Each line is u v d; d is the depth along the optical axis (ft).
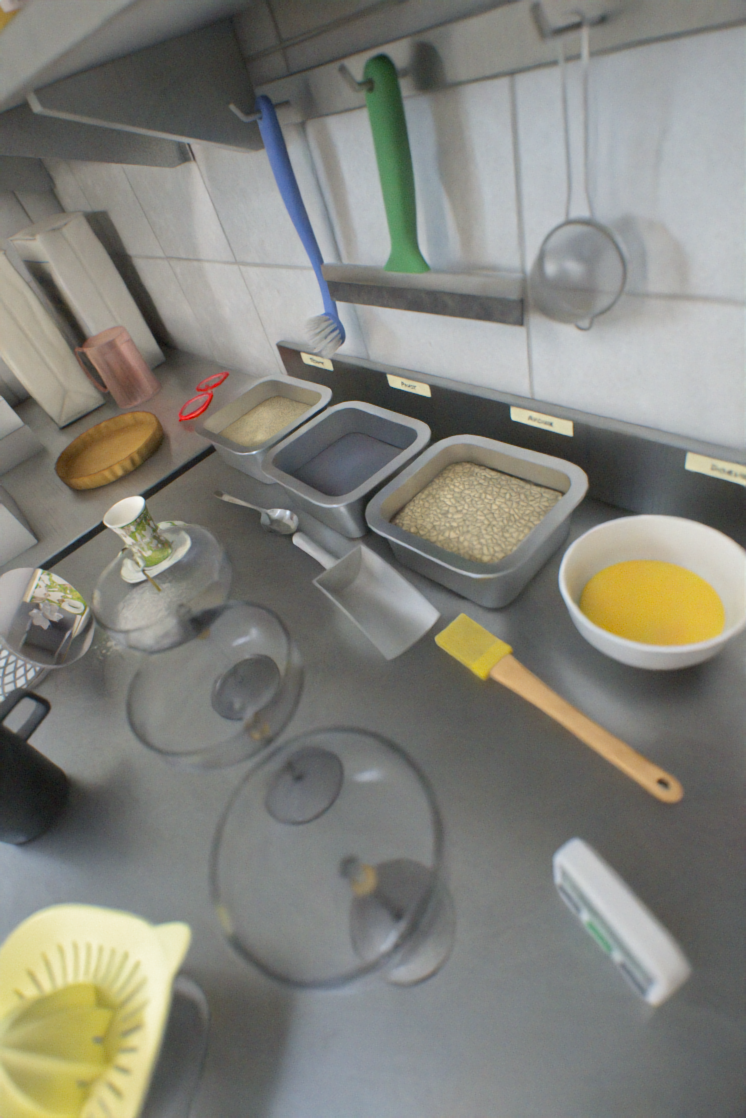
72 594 2.043
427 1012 1.028
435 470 1.889
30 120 1.966
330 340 2.153
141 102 1.627
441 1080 0.959
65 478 2.845
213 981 1.161
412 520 1.787
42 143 2.013
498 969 1.042
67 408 3.515
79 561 2.421
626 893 0.876
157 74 1.625
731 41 0.935
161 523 2.357
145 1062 0.837
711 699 1.270
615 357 1.481
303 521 2.163
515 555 1.456
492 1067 0.952
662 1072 0.892
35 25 1.050
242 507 2.349
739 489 1.404
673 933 1.006
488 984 1.031
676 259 1.217
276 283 2.469
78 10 0.919
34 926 1.034
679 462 1.482
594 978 0.994
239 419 2.649
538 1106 0.905
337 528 2.018
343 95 1.535
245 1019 1.100
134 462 2.843
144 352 3.747
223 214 2.422
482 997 1.020
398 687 1.529
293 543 2.087
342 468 2.157
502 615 1.596
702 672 1.319
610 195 1.232
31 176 3.603
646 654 1.193
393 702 1.501
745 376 1.268
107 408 3.579
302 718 1.547
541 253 1.252
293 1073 1.022
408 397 2.204
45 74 1.219
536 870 1.135
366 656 1.632
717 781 1.153
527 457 1.717
